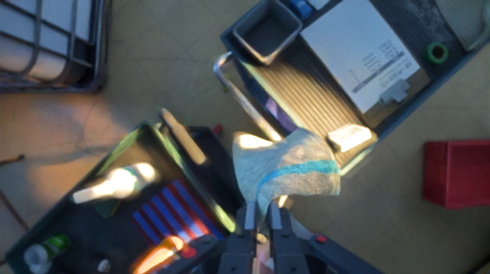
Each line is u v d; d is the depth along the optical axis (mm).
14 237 1634
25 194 1597
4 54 851
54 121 1535
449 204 1183
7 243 1646
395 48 553
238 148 439
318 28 567
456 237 1347
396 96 547
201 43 1412
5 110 1571
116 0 1442
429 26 545
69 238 677
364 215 1392
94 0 1357
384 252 1394
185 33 1417
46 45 1021
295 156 197
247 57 591
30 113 1551
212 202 614
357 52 562
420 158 1341
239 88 1410
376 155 1364
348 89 570
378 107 567
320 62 576
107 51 1458
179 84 1439
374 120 570
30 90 1409
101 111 1496
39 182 1578
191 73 1429
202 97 1432
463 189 1313
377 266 1403
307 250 111
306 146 211
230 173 1258
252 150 384
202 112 1437
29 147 1568
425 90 556
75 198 427
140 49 1448
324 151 196
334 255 99
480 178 1299
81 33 1237
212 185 466
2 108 1572
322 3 563
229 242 112
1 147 1593
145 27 1436
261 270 1468
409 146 1343
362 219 1394
